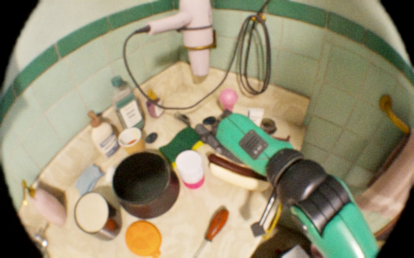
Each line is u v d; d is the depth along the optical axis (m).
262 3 0.343
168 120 0.549
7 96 0.140
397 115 0.253
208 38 0.427
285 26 0.355
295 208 0.183
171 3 0.470
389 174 0.269
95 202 0.292
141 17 0.411
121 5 0.347
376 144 0.352
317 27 0.307
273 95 0.491
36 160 0.268
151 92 0.510
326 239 0.138
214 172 0.369
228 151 0.309
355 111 0.361
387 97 0.258
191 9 0.360
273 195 0.250
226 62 0.528
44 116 0.275
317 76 0.386
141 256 0.263
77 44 0.291
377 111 0.307
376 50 0.225
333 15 0.257
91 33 0.310
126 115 0.452
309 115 0.469
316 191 0.176
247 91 0.497
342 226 0.131
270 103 0.514
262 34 0.405
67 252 0.233
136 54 0.464
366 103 0.324
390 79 0.231
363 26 0.222
